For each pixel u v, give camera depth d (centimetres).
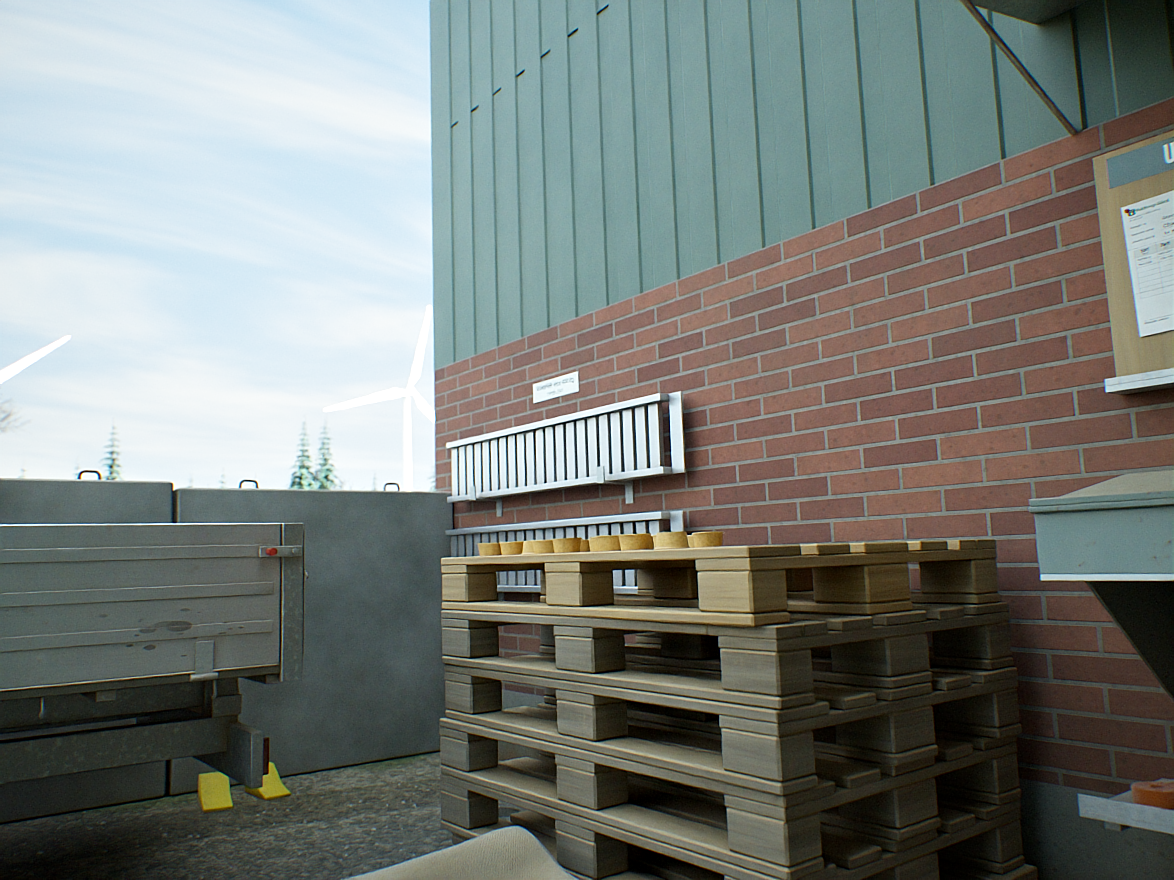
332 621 406.6
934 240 250.8
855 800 191.5
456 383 454.9
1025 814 223.1
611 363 359.0
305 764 392.1
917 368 252.8
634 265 351.1
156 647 212.2
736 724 173.2
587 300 373.5
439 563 440.5
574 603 214.0
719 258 316.1
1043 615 222.2
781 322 292.0
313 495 408.6
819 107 285.4
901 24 262.7
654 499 335.1
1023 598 226.3
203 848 293.0
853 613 191.7
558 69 398.8
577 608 213.1
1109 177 214.0
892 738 184.7
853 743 191.6
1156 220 205.5
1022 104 233.9
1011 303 232.7
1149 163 207.3
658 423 324.9
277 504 398.8
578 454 360.6
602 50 375.6
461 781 247.7
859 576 190.9
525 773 257.3
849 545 187.6
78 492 355.5
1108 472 212.2
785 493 287.1
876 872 178.9
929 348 250.2
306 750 393.1
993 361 235.6
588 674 209.3
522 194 417.6
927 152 253.9
